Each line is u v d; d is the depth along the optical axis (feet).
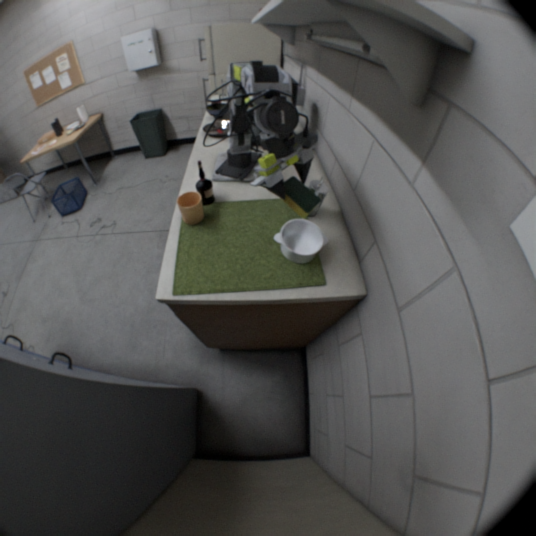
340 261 2.095
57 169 9.223
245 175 2.739
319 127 2.893
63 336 4.480
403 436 0.968
